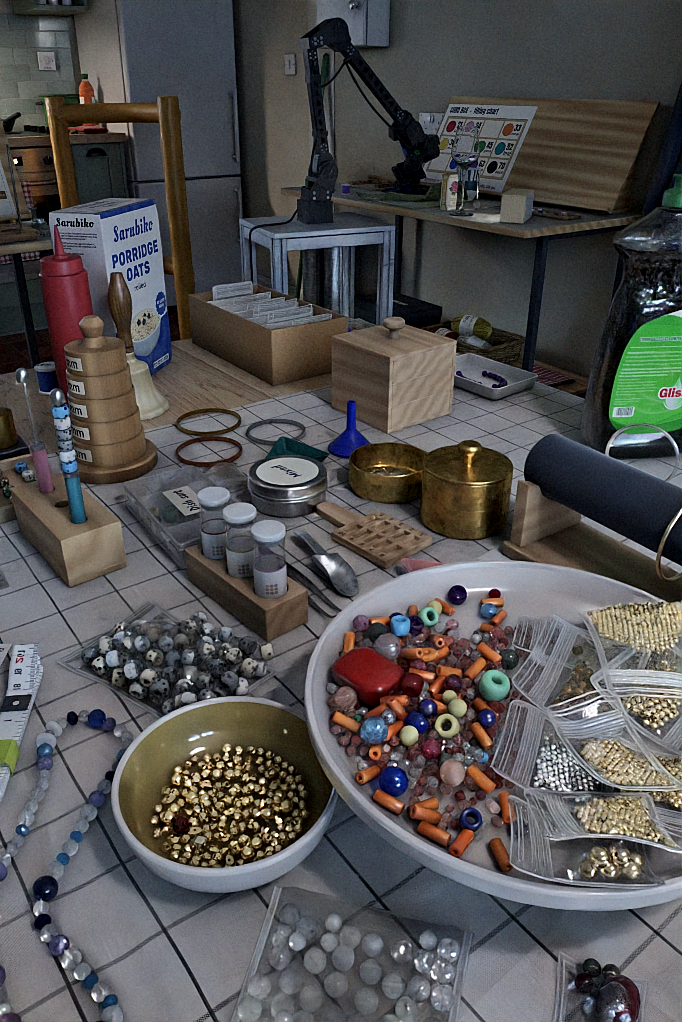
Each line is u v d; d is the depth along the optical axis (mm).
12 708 462
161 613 558
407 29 2934
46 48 3882
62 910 354
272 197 4008
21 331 3885
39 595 577
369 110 3236
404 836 314
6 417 776
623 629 426
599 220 2198
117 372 714
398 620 452
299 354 988
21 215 2096
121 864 376
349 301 2815
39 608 563
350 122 3354
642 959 334
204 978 327
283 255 2325
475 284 3040
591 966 323
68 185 3385
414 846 311
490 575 496
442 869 307
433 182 2796
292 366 989
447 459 657
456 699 385
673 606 442
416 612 468
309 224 2440
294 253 3992
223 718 428
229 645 494
